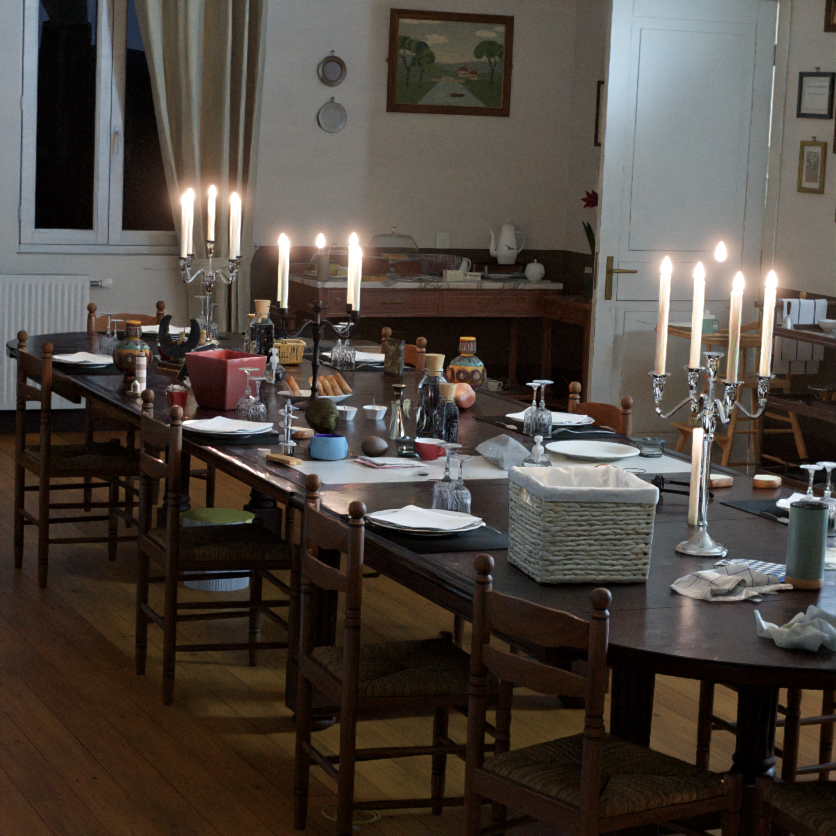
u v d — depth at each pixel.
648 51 9.836
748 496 5.701
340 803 4.888
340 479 5.672
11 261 10.815
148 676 6.530
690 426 9.787
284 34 11.216
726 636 4.166
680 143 9.975
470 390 7.068
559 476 4.755
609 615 4.296
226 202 10.993
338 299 11.020
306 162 11.371
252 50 11.068
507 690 4.946
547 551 4.531
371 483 5.645
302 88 11.301
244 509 8.195
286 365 8.012
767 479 5.841
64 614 7.246
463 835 4.366
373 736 6.020
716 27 9.968
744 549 5.005
